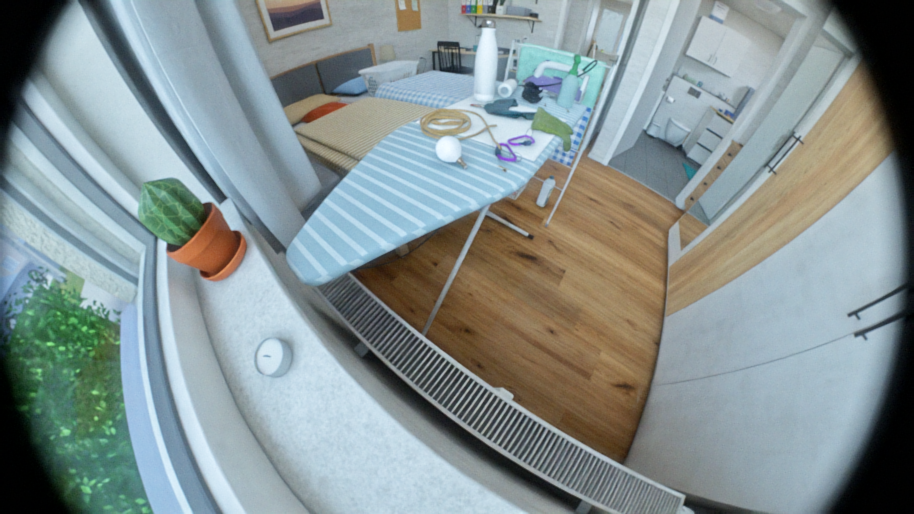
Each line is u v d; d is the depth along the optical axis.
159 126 0.179
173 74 0.104
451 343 1.054
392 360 0.414
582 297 1.174
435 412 0.498
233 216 0.294
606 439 0.740
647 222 1.531
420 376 0.397
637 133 2.100
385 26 1.940
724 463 0.251
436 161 0.422
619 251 1.358
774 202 0.424
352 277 0.488
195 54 0.121
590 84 0.845
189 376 0.113
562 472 0.282
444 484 0.124
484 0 1.839
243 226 0.279
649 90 1.439
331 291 0.500
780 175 0.394
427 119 0.521
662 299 1.133
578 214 1.557
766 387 0.258
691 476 0.319
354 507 0.108
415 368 0.406
